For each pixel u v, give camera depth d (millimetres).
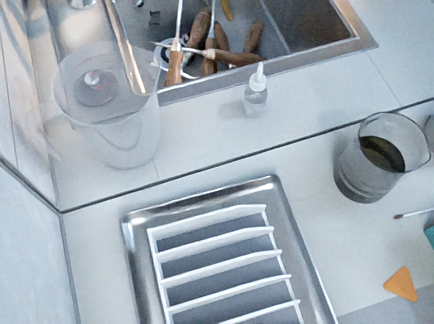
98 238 433
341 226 445
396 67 552
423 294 413
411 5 608
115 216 445
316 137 497
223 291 365
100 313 398
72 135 491
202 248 404
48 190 430
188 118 506
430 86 538
